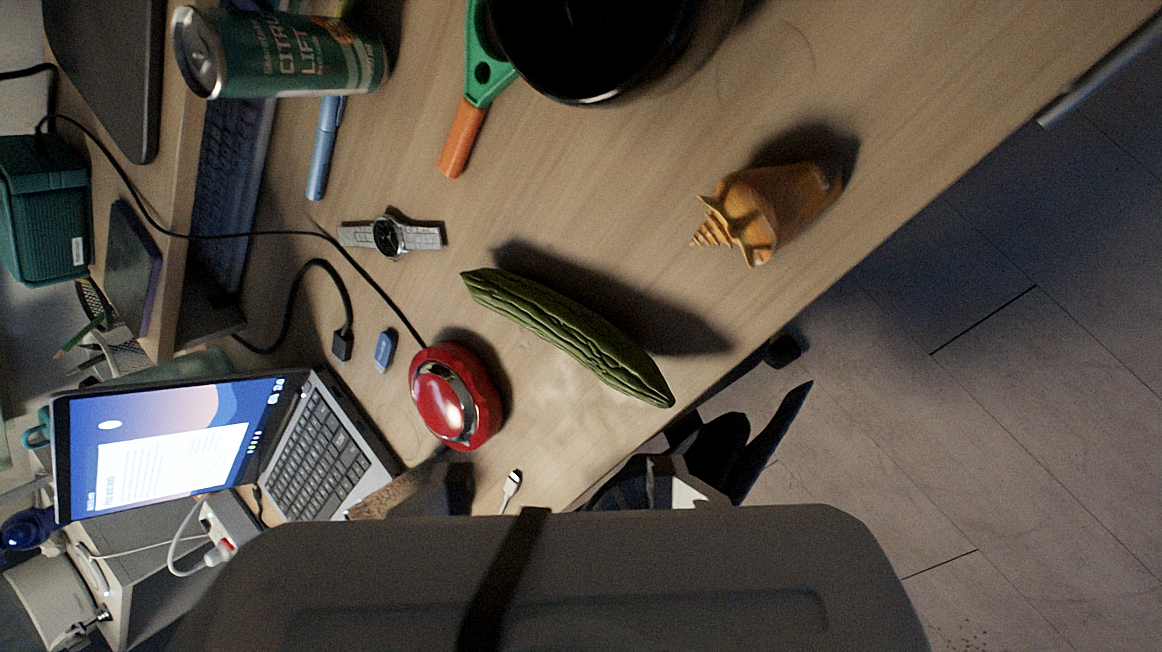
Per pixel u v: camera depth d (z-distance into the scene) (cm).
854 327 104.9
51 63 51.6
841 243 31.7
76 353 90.2
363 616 16.1
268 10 51.9
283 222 61.7
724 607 16.2
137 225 56.0
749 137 32.6
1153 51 73.7
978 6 25.5
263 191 61.9
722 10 26.0
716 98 32.9
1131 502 90.3
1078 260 84.4
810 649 14.6
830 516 19.4
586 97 27.6
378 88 45.7
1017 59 25.3
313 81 40.7
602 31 33.1
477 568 17.3
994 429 97.6
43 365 87.5
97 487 66.4
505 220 44.5
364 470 65.6
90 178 59.1
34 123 61.3
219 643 14.4
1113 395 87.2
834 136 30.2
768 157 32.4
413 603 16.2
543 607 16.3
